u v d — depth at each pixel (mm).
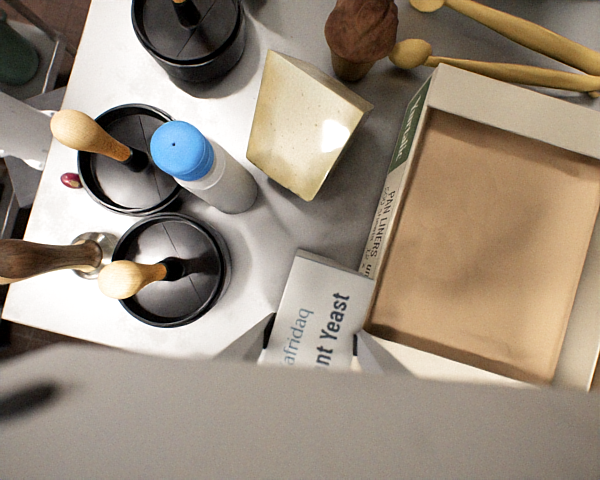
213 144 149
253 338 90
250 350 82
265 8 238
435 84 182
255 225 232
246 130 234
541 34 216
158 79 235
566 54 221
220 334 228
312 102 149
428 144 201
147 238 210
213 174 148
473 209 200
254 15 238
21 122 312
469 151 201
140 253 209
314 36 238
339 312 106
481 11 219
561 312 198
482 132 202
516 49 239
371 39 180
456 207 199
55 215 230
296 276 106
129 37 236
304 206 233
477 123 202
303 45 237
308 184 193
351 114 143
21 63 839
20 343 1105
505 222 200
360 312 106
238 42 216
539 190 201
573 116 182
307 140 167
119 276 142
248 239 231
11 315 227
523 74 217
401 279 197
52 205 230
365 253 223
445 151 201
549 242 199
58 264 178
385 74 237
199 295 209
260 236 231
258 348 96
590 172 202
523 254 199
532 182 201
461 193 200
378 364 73
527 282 198
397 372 68
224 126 234
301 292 106
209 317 229
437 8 230
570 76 213
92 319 228
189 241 210
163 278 190
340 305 106
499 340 197
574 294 199
